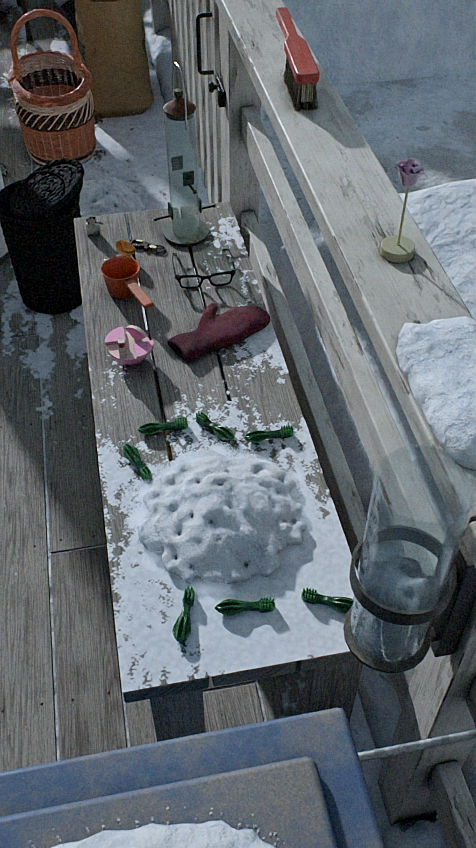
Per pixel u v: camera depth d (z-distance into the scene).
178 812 0.861
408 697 1.318
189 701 1.398
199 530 1.413
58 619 1.852
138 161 3.210
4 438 2.224
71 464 2.161
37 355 2.448
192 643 1.322
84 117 3.075
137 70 3.327
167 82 3.556
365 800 0.892
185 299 1.920
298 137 1.490
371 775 1.617
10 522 2.034
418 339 1.069
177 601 1.374
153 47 3.851
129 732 1.677
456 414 0.974
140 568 1.418
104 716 1.700
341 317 1.598
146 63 3.366
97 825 0.853
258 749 0.929
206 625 1.344
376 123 3.407
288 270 2.431
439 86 3.635
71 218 2.384
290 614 1.358
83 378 2.382
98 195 2.906
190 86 2.968
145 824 0.853
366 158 1.439
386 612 0.923
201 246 2.064
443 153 3.239
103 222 2.136
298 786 0.879
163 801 0.869
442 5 3.585
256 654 1.309
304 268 1.742
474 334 1.058
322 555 1.436
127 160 3.217
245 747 0.931
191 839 0.831
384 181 1.388
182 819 0.857
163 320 1.868
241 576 1.386
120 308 1.897
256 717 1.697
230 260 2.023
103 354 1.791
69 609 1.869
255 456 1.591
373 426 1.410
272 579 1.403
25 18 2.907
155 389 1.718
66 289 2.524
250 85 2.154
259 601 1.360
